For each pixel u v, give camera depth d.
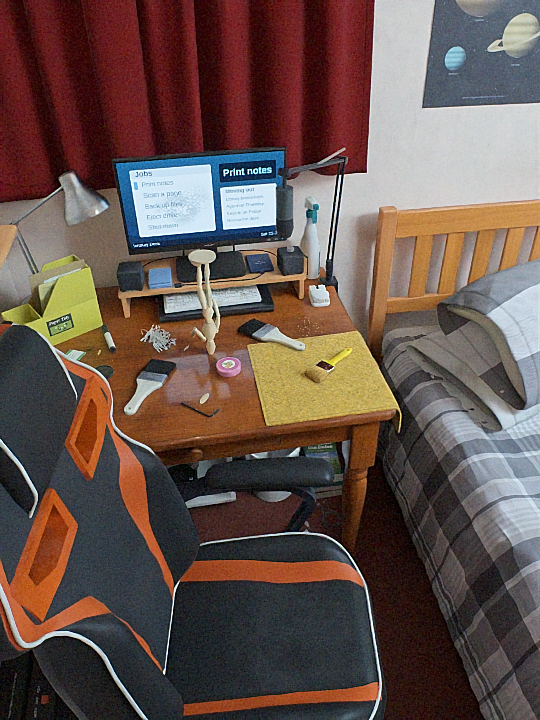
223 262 1.827
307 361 1.562
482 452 1.540
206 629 1.267
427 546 1.637
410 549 1.942
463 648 1.426
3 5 1.387
